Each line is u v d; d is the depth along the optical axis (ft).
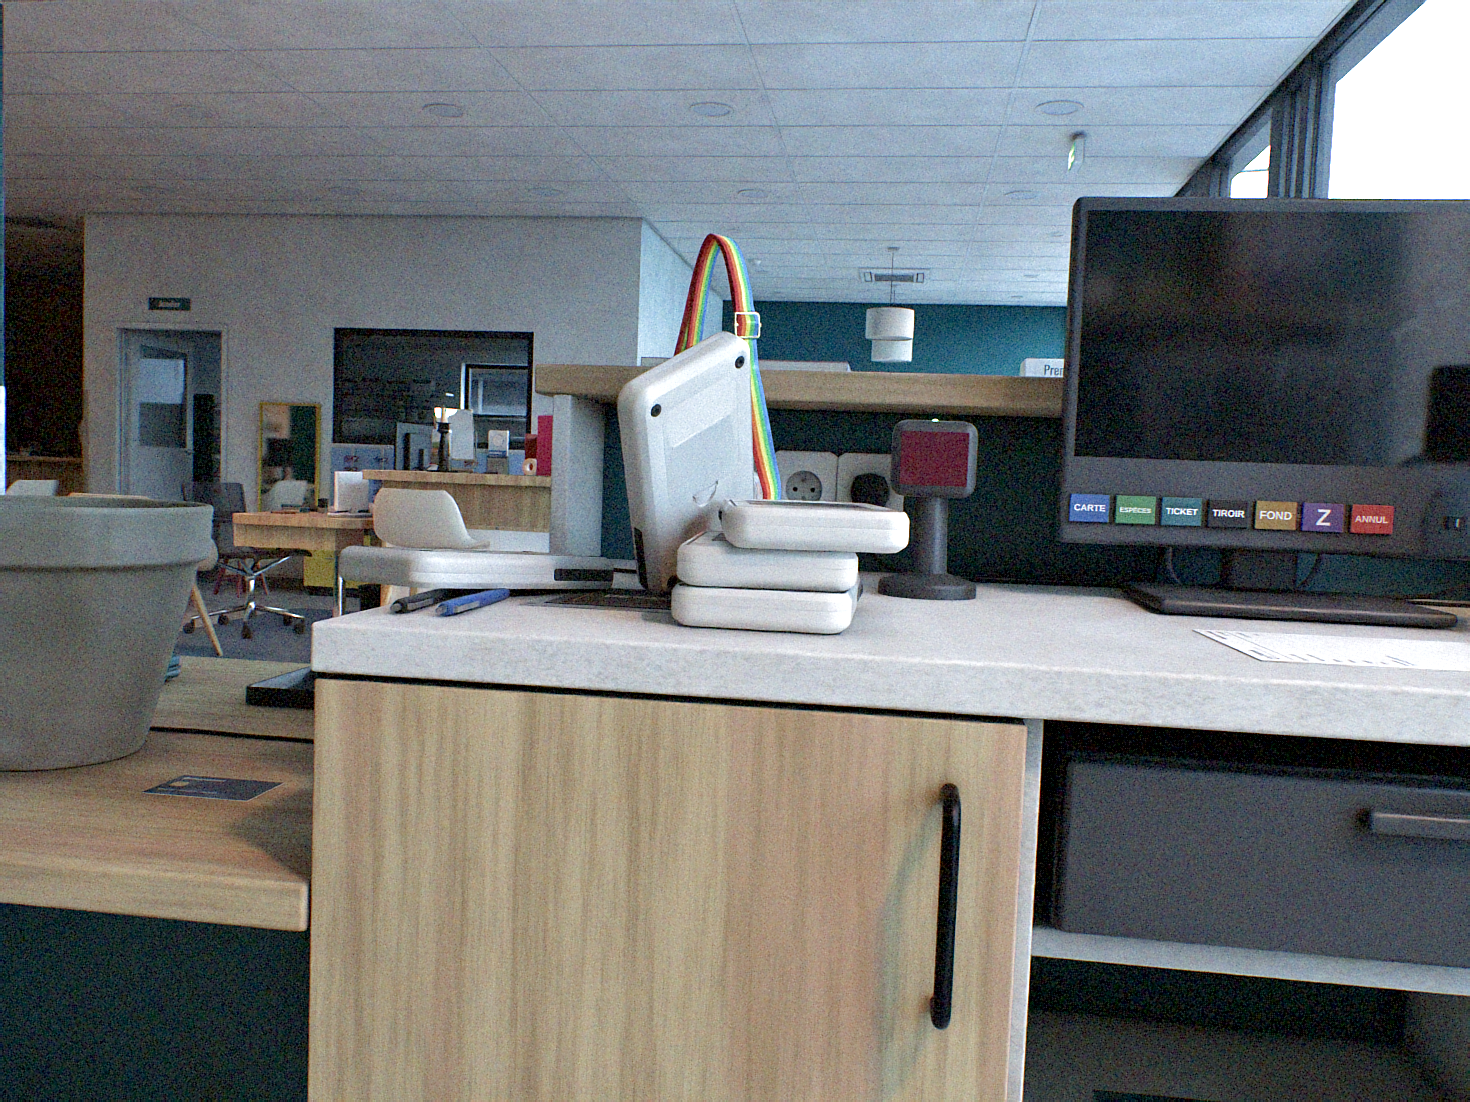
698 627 2.469
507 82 19.078
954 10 15.479
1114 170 22.905
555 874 2.285
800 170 23.816
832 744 2.195
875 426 4.154
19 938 3.571
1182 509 3.321
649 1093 2.284
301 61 18.456
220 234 30.315
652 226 29.720
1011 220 27.548
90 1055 3.560
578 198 27.031
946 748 2.165
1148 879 2.179
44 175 26.820
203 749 3.411
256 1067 3.485
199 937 3.487
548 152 23.202
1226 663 2.243
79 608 3.026
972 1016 2.187
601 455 4.261
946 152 22.115
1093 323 3.337
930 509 3.322
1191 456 3.321
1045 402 3.623
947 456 3.266
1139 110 19.244
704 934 2.250
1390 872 2.119
